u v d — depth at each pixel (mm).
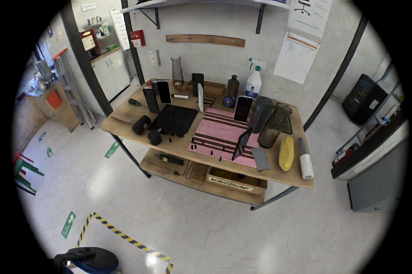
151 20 547
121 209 1020
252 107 742
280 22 459
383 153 647
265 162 513
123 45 1746
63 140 1467
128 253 779
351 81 2067
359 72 1780
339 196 1116
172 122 631
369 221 813
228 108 722
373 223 773
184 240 921
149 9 532
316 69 568
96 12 1088
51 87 1003
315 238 868
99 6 1060
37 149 1277
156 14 557
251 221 1037
